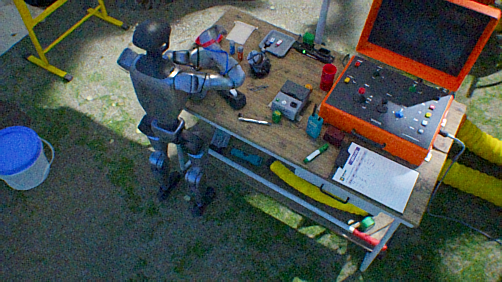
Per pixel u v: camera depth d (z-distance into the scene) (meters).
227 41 2.258
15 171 2.423
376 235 2.240
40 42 3.346
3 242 2.436
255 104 2.023
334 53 2.229
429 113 1.858
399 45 2.017
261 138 1.914
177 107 1.792
